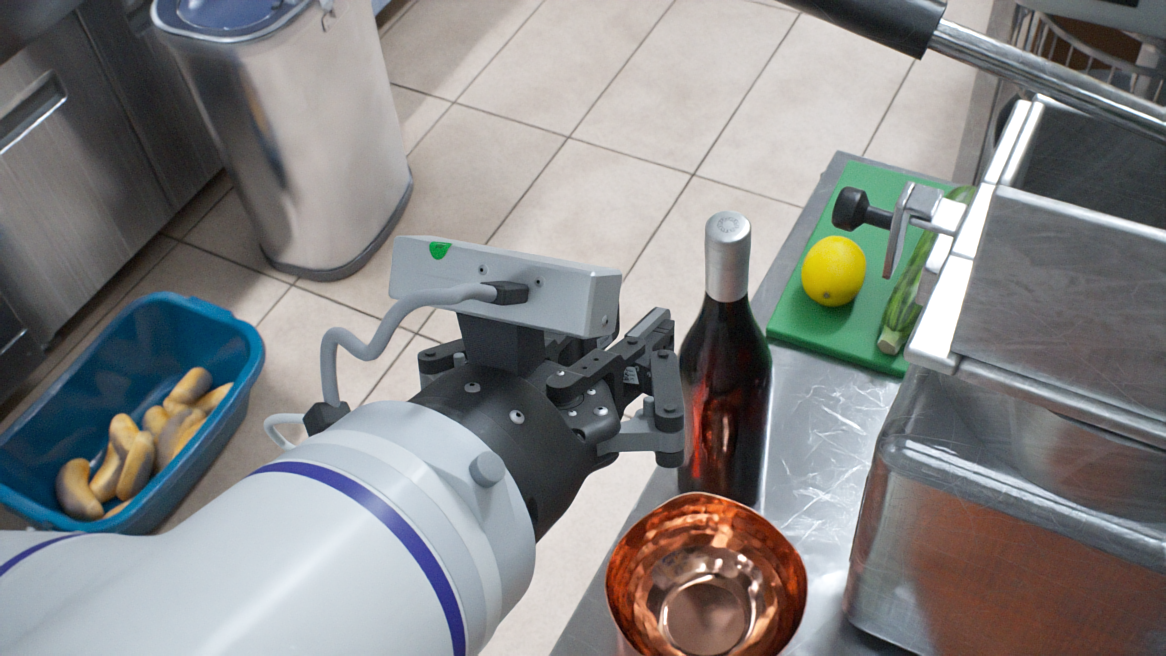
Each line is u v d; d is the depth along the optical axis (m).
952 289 0.654
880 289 1.095
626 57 2.775
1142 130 0.509
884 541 0.753
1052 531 0.660
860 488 0.974
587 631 0.912
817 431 1.014
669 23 2.848
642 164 2.532
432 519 0.364
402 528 0.354
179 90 2.324
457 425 0.399
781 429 1.018
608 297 0.426
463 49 2.845
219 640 0.302
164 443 2.034
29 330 2.183
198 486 2.085
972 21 2.761
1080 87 0.512
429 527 0.362
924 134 2.524
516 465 0.416
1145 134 0.510
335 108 2.123
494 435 0.416
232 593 0.314
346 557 0.337
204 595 0.312
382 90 2.282
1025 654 0.770
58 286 2.211
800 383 1.048
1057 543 0.665
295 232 2.269
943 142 2.503
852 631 0.895
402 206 2.471
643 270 2.334
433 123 2.675
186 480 2.024
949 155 2.476
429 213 2.487
